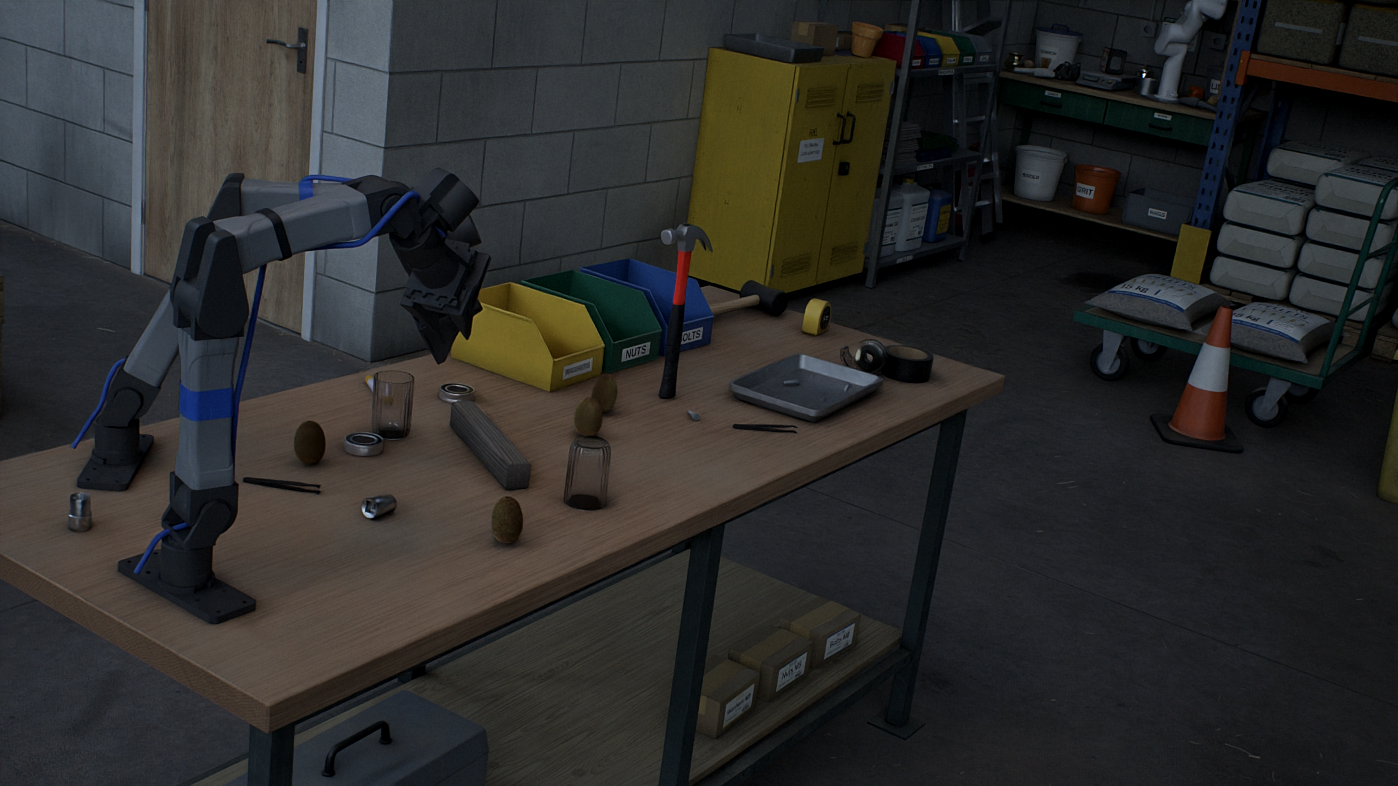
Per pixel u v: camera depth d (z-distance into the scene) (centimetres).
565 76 596.5
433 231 206.0
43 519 216.4
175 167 593.7
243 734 326.4
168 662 189.1
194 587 199.7
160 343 229.8
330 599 205.3
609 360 305.8
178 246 601.8
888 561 450.8
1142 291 638.0
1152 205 869.3
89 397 490.1
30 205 650.8
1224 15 868.9
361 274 547.7
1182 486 541.9
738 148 668.9
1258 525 515.9
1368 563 496.8
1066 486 527.2
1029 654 406.9
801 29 683.5
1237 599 457.2
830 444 285.0
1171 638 426.8
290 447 251.5
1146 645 420.8
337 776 248.9
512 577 218.1
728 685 310.6
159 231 606.5
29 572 202.7
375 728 255.8
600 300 324.5
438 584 213.3
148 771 310.0
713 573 267.8
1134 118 852.8
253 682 183.8
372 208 198.3
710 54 667.8
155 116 594.6
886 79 708.5
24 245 634.3
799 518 472.1
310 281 561.1
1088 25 916.1
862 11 765.5
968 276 793.8
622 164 641.6
